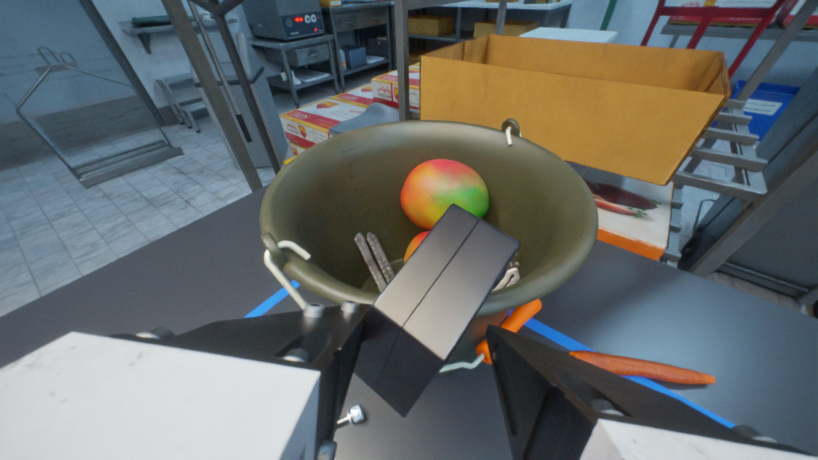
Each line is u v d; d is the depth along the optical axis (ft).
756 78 2.792
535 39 2.793
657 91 1.577
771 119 7.498
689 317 1.414
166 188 6.699
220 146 8.323
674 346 1.308
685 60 2.281
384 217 1.521
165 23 8.367
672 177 1.762
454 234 0.320
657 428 0.165
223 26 3.075
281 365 0.166
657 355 1.279
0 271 4.872
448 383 1.207
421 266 0.305
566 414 0.187
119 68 8.285
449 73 2.234
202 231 1.967
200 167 7.416
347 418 1.089
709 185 1.852
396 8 2.318
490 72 2.044
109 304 1.538
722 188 1.823
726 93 1.481
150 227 5.654
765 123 7.598
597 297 1.509
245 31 10.173
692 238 4.538
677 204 3.245
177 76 8.895
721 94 1.456
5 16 6.624
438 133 1.329
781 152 3.592
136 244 5.298
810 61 8.039
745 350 1.290
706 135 2.443
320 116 5.540
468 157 1.324
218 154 7.947
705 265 2.033
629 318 1.416
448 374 1.234
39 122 7.559
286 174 1.009
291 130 5.687
